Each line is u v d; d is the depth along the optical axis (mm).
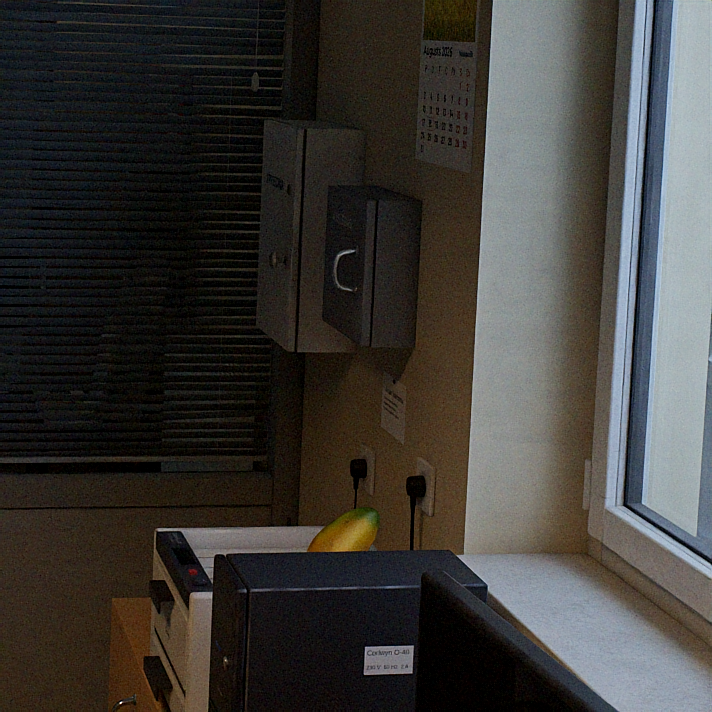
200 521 3959
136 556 3941
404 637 2490
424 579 2342
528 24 2813
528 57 2818
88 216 3859
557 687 1963
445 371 2994
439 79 3050
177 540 3007
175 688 2830
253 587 2451
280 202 3597
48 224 3844
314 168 3486
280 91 3900
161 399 3932
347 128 3524
